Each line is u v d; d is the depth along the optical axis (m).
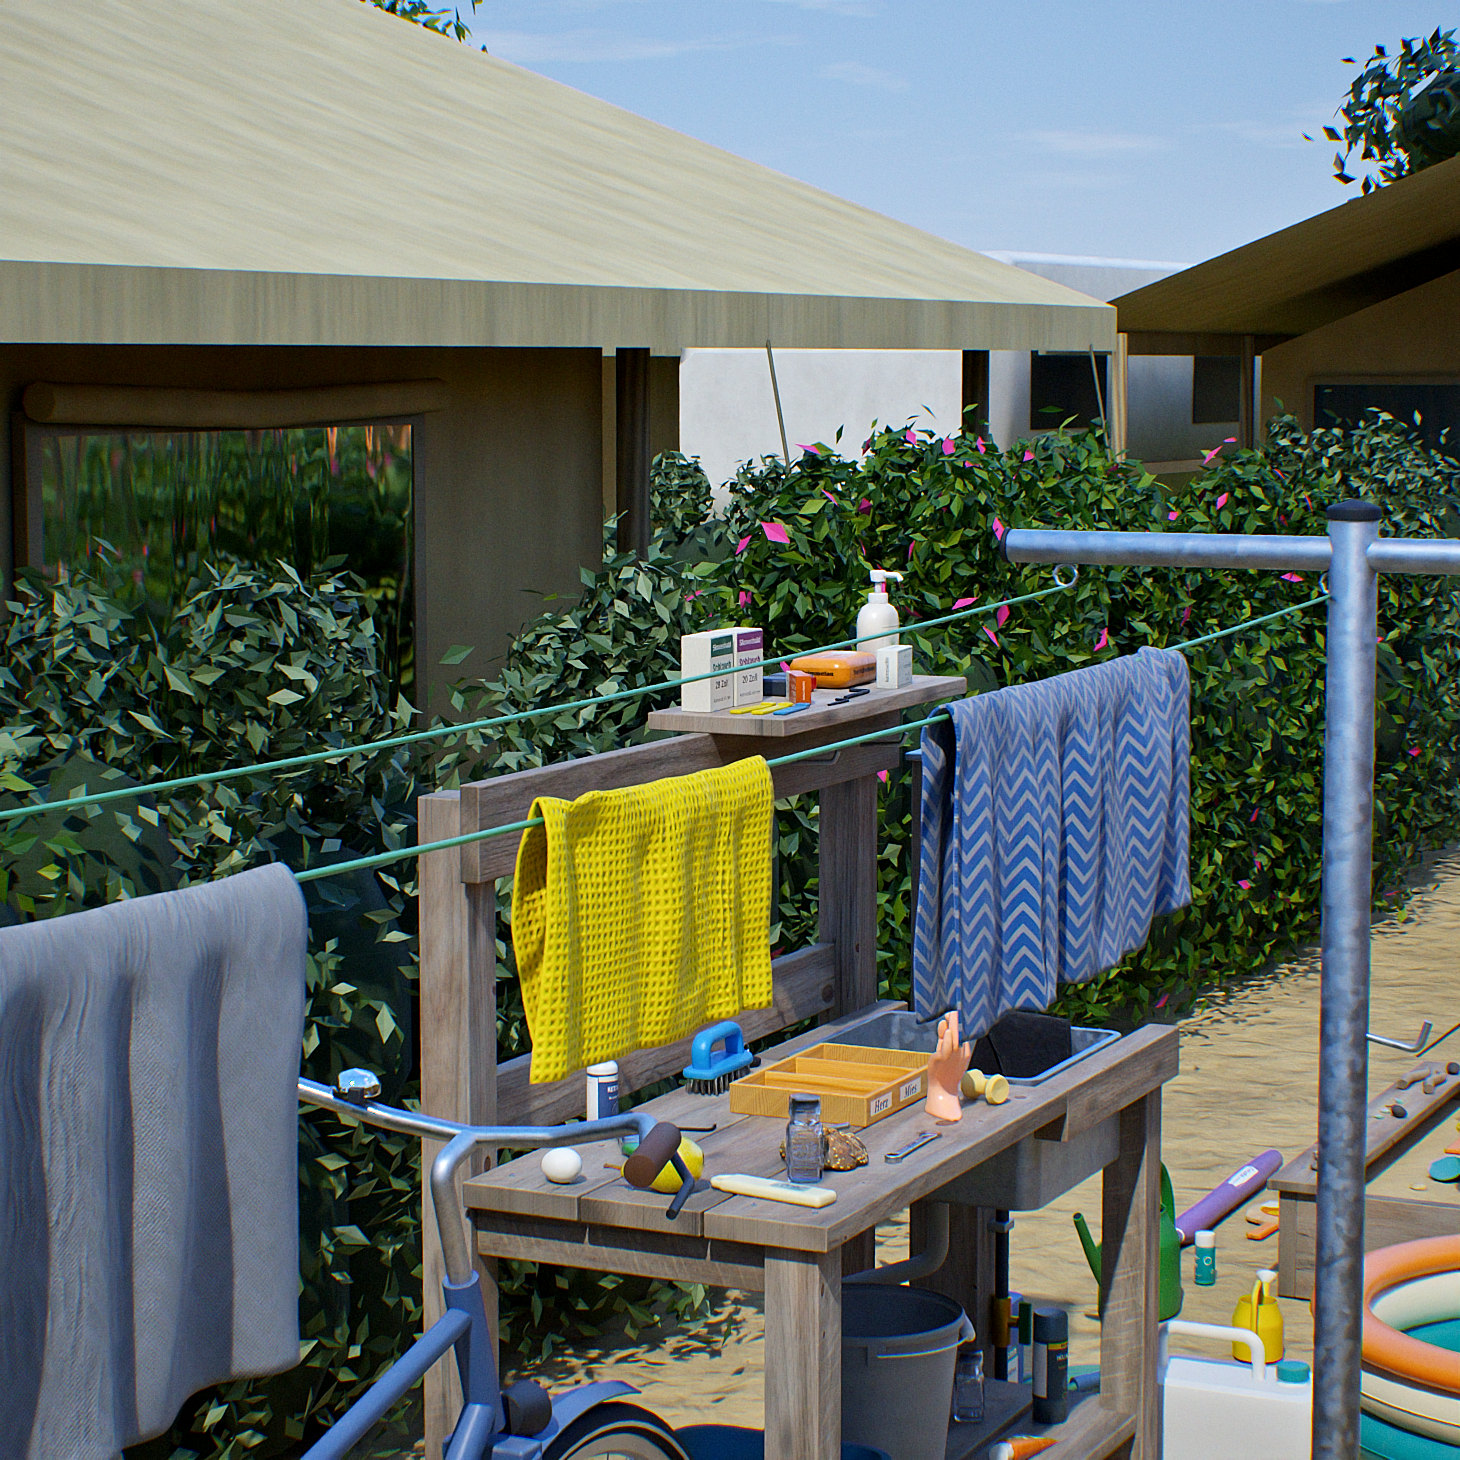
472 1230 4.092
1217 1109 8.250
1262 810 9.638
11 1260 1.431
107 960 1.470
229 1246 1.574
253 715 4.893
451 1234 3.357
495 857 4.043
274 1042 1.583
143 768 5.070
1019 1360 5.701
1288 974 9.684
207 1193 1.561
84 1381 1.459
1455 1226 6.427
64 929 1.451
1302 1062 8.806
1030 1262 6.848
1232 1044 9.037
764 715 4.557
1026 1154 4.629
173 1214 1.508
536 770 4.150
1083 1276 6.743
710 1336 6.336
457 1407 4.121
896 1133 4.316
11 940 1.417
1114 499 8.852
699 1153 3.993
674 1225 3.938
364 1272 5.553
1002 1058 4.983
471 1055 4.069
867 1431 4.528
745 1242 3.899
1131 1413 5.012
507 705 5.939
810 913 7.027
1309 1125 8.087
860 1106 4.349
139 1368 1.503
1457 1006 9.577
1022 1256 6.894
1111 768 2.658
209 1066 1.554
